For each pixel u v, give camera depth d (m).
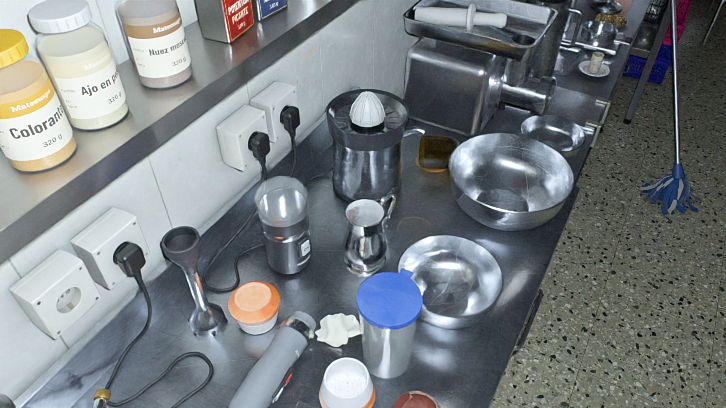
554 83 1.437
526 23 1.455
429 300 1.029
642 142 2.824
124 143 0.626
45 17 0.558
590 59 1.927
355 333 0.965
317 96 1.280
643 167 2.677
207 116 0.964
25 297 0.712
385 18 1.455
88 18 0.580
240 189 1.132
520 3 1.454
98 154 0.611
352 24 1.309
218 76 0.732
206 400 0.886
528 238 1.145
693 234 2.348
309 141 1.271
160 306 0.991
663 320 2.029
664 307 2.072
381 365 0.932
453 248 1.057
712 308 2.067
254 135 1.012
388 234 1.154
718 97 3.137
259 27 0.837
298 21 0.852
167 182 0.932
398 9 1.507
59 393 0.842
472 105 1.466
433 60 1.446
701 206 2.475
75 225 0.791
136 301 0.929
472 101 1.459
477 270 1.046
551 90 1.466
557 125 1.578
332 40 1.253
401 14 1.535
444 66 1.438
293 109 1.072
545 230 1.162
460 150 1.215
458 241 1.044
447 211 1.204
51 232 0.758
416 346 0.959
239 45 0.795
